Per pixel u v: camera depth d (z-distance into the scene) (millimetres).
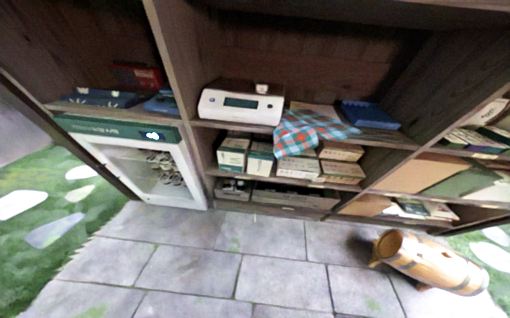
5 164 1404
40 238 959
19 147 1469
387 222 1162
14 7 471
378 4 324
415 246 803
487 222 937
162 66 788
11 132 1406
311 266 962
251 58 721
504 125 668
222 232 1081
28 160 1461
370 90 780
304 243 1069
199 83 582
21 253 892
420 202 1097
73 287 798
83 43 648
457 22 409
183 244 1000
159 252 954
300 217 1224
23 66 510
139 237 1012
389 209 1033
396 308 837
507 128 677
